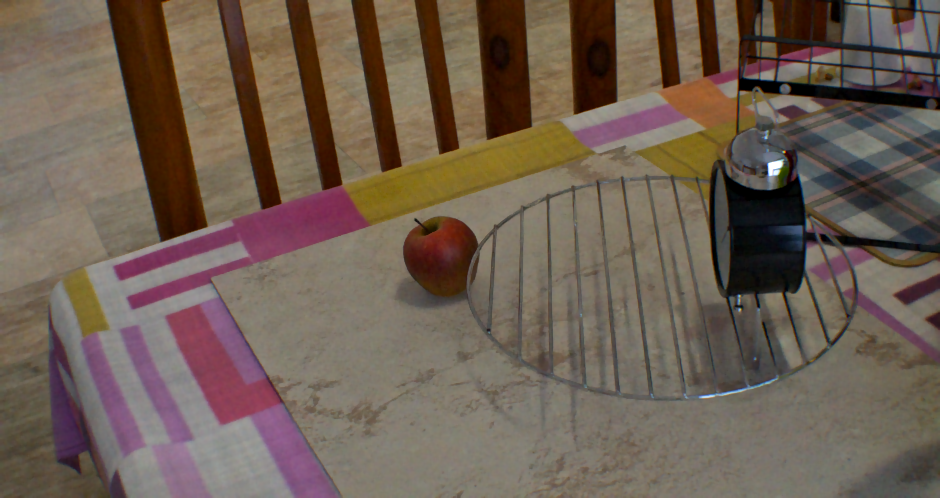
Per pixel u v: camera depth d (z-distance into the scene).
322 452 0.759
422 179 1.083
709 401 0.771
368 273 0.950
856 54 1.195
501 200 1.038
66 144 3.072
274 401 0.815
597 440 0.748
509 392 0.800
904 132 1.098
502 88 1.337
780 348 0.814
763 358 0.806
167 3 4.096
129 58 1.114
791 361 0.799
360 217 1.037
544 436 0.756
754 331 0.835
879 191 0.999
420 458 0.747
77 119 3.220
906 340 0.805
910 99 0.838
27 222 2.689
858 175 1.028
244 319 0.905
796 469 0.702
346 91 3.194
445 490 0.719
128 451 0.766
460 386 0.810
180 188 1.202
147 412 0.806
